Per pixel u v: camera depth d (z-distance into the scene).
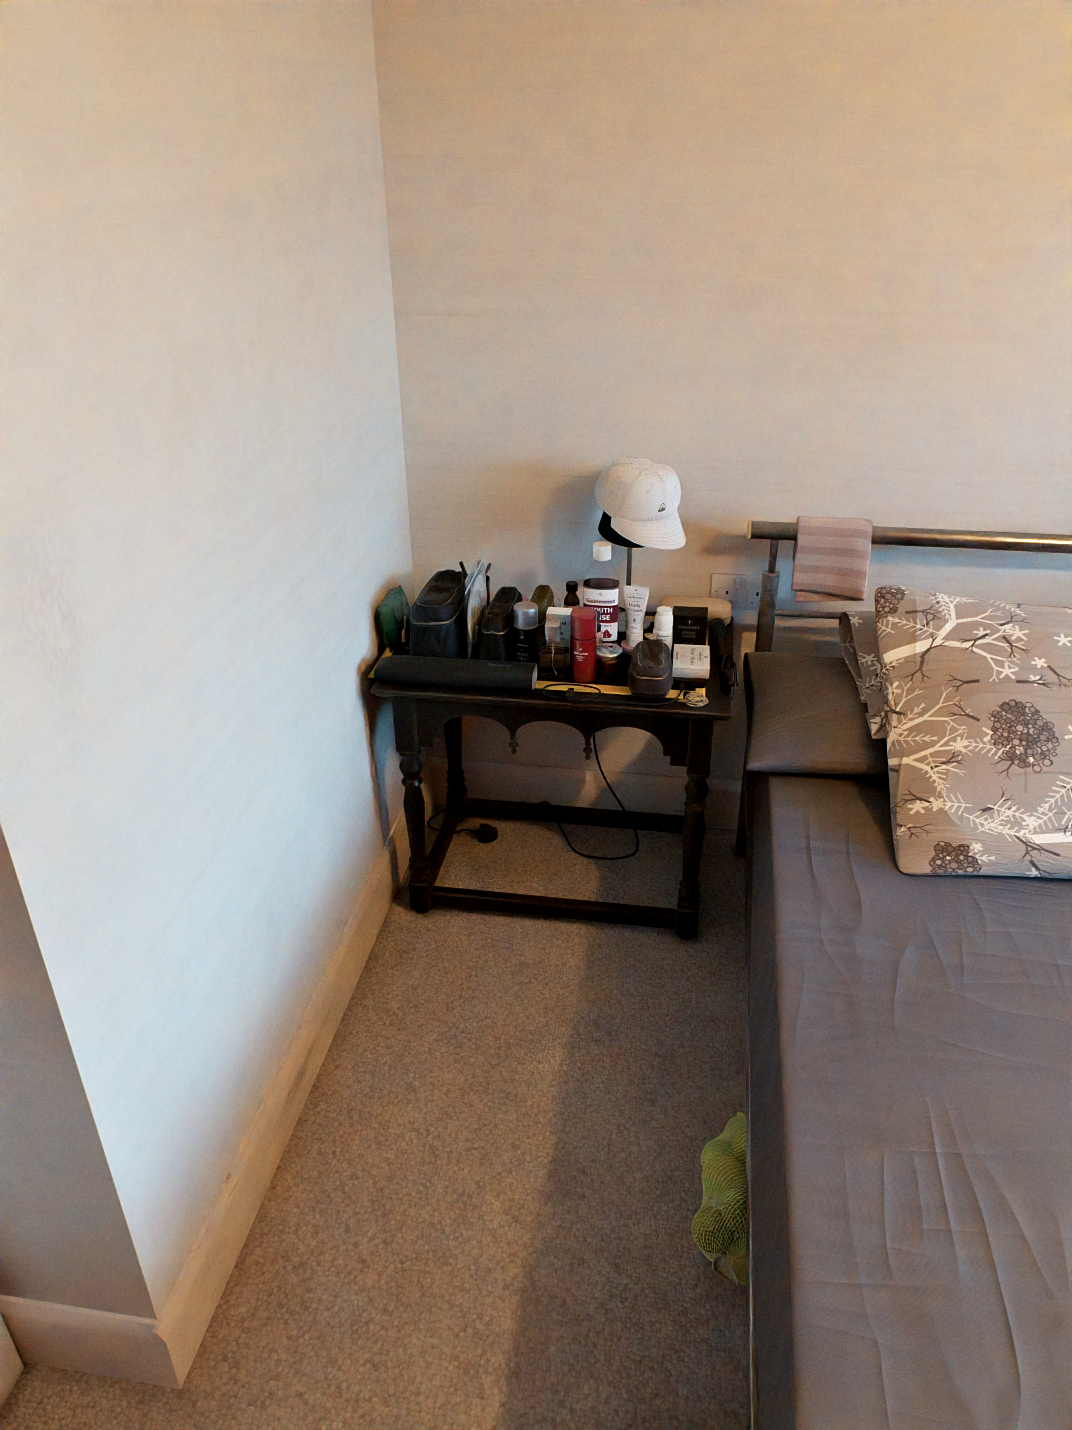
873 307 2.166
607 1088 2.086
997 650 1.961
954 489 2.317
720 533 2.449
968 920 1.711
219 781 1.632
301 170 1.775
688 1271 1.759
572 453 2.413
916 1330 1.144
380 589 2.369
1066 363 2.160
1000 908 1.736
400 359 2.371
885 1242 1.232
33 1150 1.399
